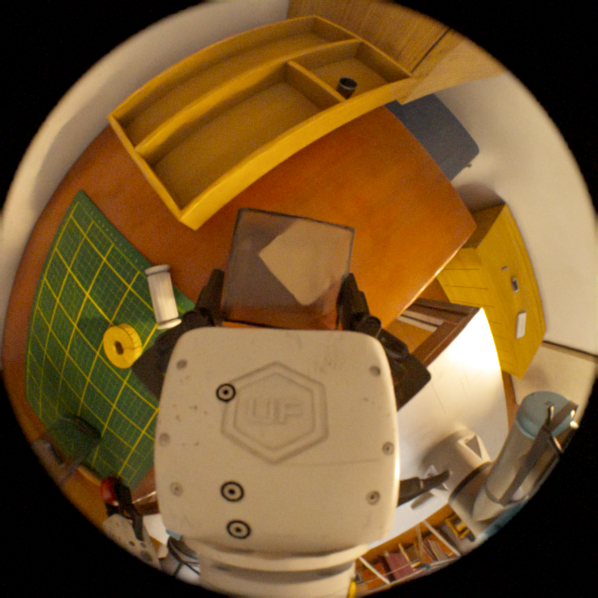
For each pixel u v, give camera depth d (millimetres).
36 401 194
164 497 52
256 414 81
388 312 249
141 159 125
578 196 289
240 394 87
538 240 636
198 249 223
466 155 557
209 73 150
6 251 134
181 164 158
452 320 298
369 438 76
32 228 183
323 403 86
